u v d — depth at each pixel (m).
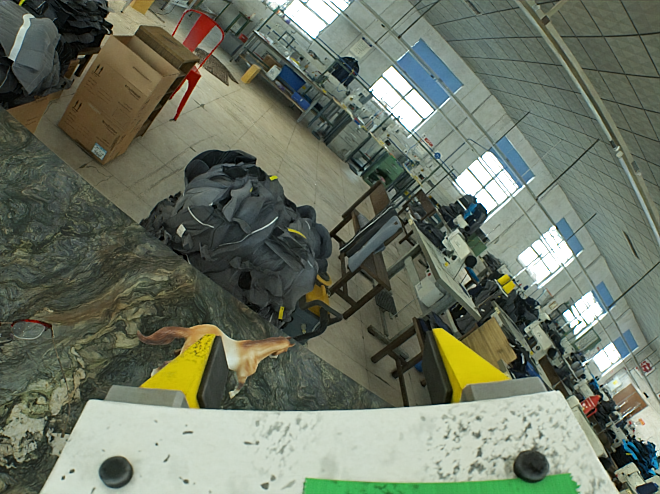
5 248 0.488
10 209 0.537
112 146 1.998
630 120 4.637
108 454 0.059
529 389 0.087
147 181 2.295
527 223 12.355
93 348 0.517
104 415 0.066
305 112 7.456
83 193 0.713
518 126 10.856
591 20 3.683
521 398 0.068
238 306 0.865
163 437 0.063
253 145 4.355
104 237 0.686
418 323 2.736
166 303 0.703
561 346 8.086
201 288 0.811
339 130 7.862
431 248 3.431
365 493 0.054
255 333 0.843
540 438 0.060
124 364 0.542
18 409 0.367
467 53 9.284
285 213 1.485
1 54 1.043
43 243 0.558
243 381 0.624
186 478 0.056
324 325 1.933
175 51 2.085
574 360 9.051
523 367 2.747
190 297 0.766
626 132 5.013
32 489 0.323
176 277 0.774
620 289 13.784
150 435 0.063
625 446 3.799
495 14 5.871
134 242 0.744
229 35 7.296
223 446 0.062
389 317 3.756
